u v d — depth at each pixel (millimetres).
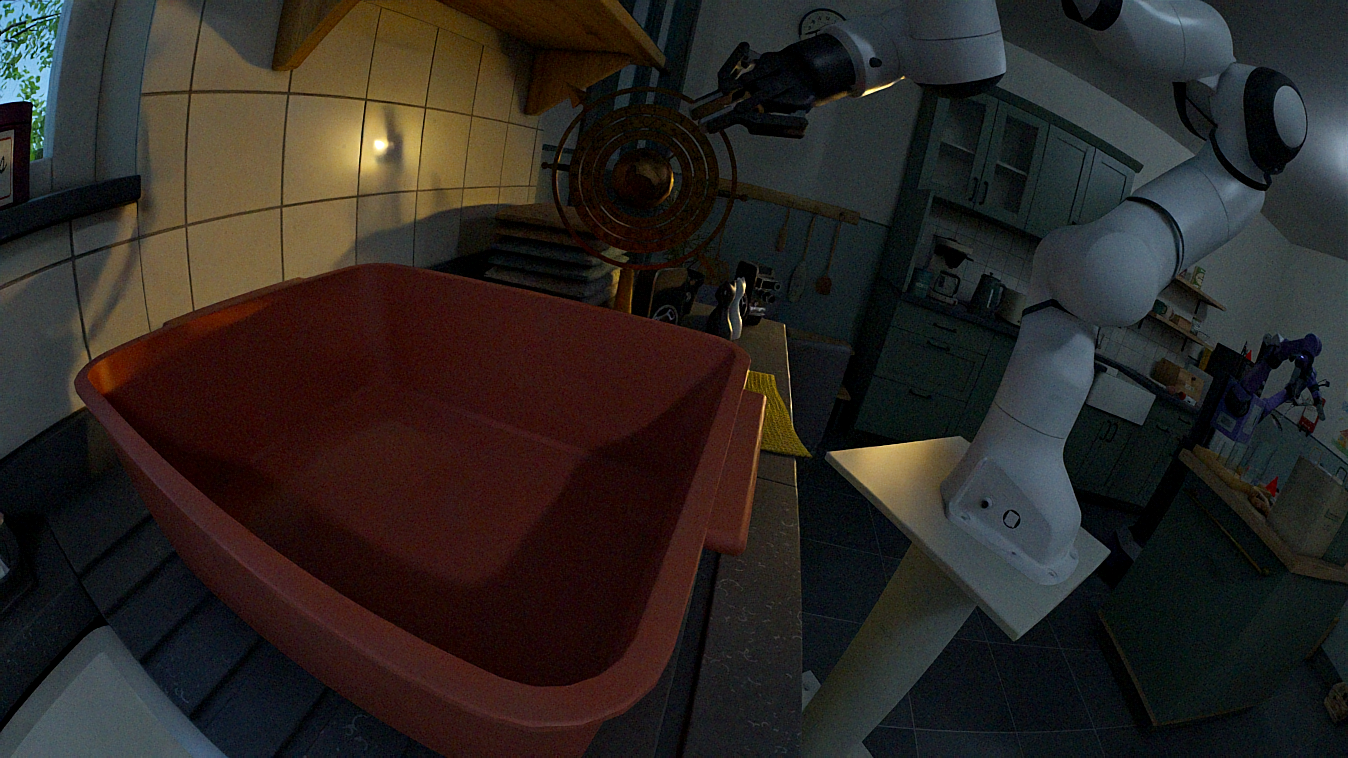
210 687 157
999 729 1091
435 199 699
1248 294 2095
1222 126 256
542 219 777
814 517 1993
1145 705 1004
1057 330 469
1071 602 1655
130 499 229
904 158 2502
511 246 803
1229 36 182
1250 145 221
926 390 2477
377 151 532
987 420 536
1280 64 562
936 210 2577
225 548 102
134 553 195
